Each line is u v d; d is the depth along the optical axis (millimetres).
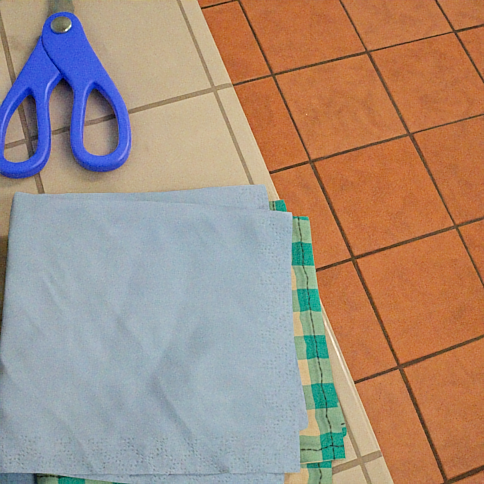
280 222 388
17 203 376
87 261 379
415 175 1444
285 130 1470
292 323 377
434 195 1428
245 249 387
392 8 1609
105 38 457
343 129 1479
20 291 364
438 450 1237
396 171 1445
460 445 1241
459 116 1504
